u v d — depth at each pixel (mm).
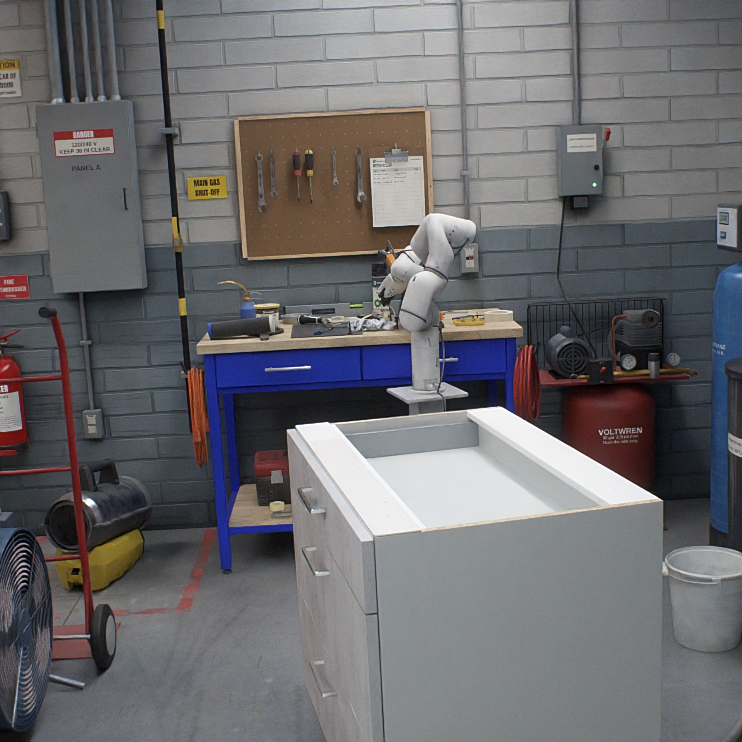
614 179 4343
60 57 4186
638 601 1982
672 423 4542
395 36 4213
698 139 4324
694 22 4240
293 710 2936
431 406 3550
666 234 4392
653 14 4227
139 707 2991
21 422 4322
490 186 4333
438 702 1922
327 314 4368
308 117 4237
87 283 4238
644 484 4184
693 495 4608
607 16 4224
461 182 4329
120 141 4140
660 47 4254
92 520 3793
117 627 3540
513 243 4379
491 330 3835
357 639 1961
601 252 4398
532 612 1934
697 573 3324
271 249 4329
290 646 3349
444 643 1904
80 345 4403
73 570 3859
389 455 2728
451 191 4332
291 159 4265
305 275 4377
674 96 4292
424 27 4209
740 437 3361
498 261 4391
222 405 4466
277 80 4230
